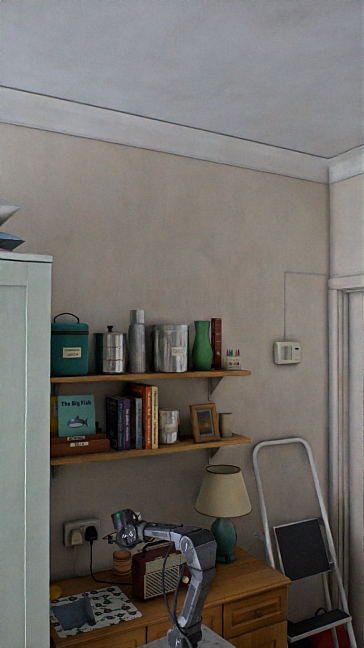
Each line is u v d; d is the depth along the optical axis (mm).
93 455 1934
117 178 2219
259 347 2555
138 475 2229
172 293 2332
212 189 2449
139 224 2263
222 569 2139
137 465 2228
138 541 1617
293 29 1543
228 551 2202
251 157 2539
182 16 1484
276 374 2601
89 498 2122
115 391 2189
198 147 2397
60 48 1652
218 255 2455
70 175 2120
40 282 1497
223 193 2478
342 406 2731
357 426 2687
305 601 2657
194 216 2397
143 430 2056
